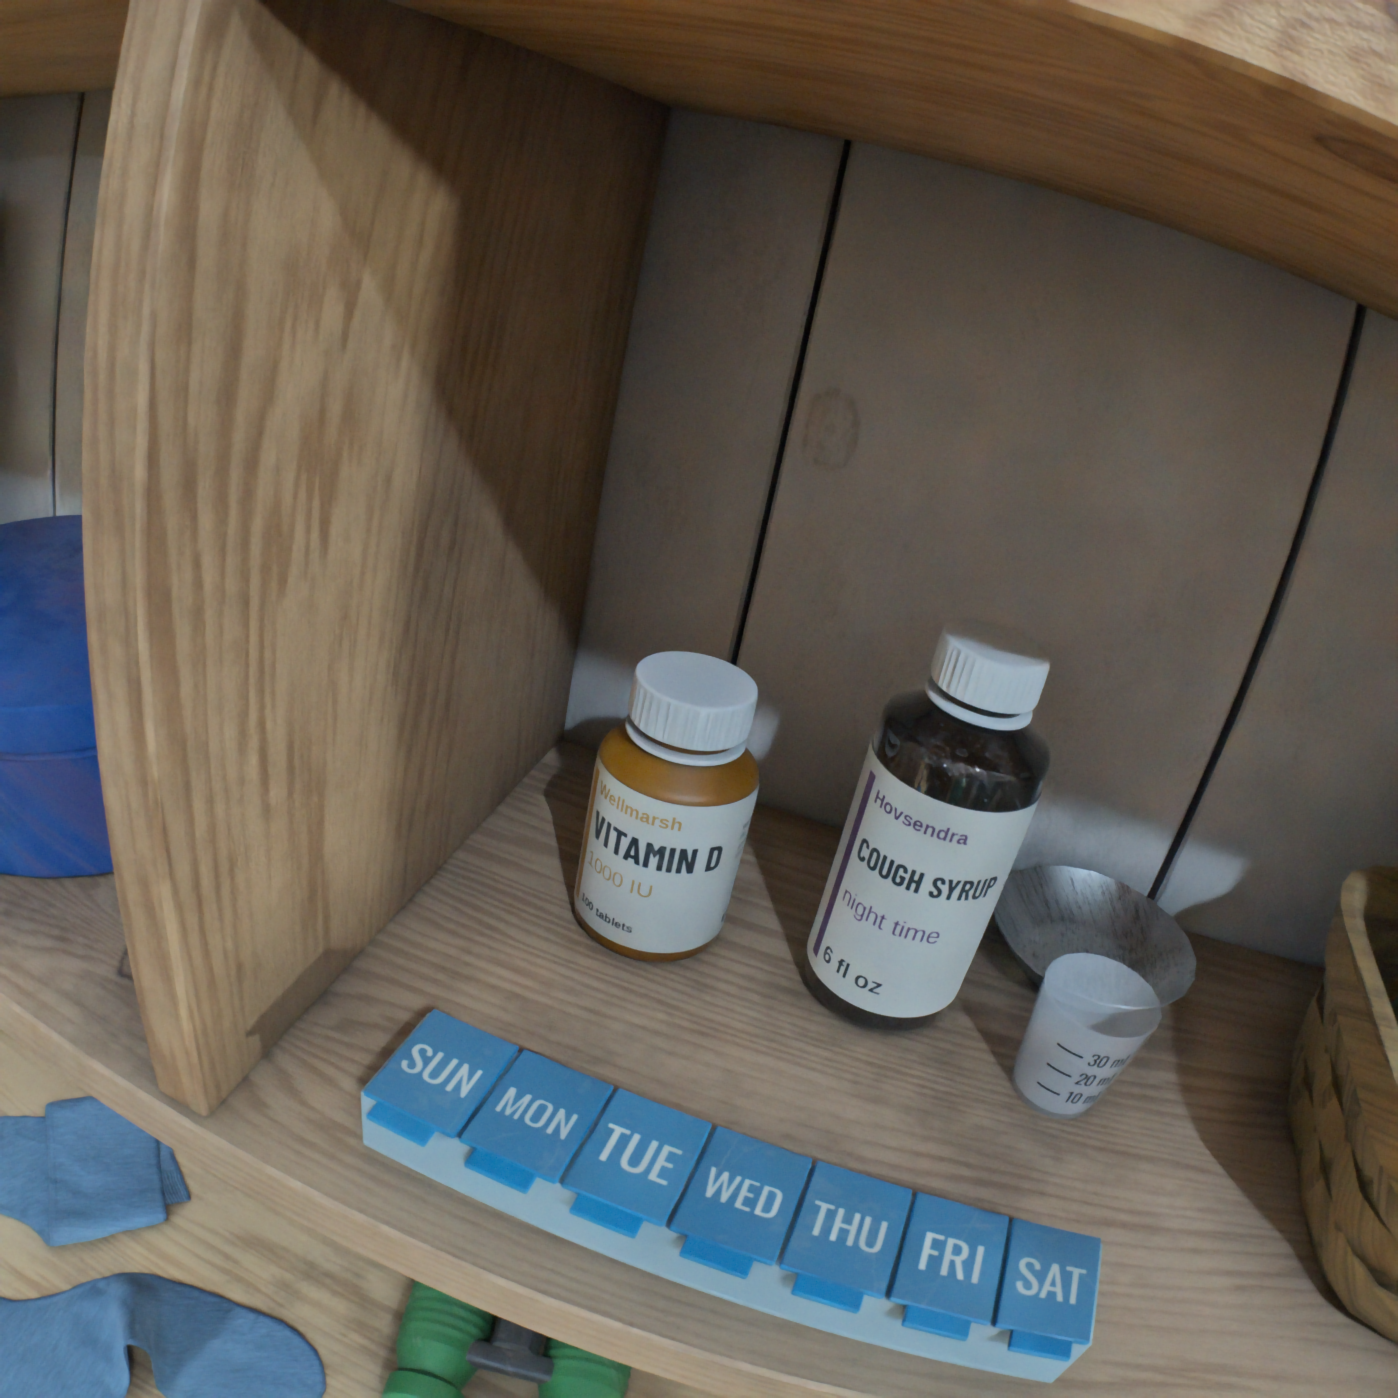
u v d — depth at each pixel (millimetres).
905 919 291
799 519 380
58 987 249
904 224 331
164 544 168
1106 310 321
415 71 188
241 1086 241
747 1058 293
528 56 229
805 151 330
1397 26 83
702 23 160
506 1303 211
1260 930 384
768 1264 203
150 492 160
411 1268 217
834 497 374
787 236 343
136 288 144
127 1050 239
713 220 348
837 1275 201
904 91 190
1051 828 396
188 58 128
